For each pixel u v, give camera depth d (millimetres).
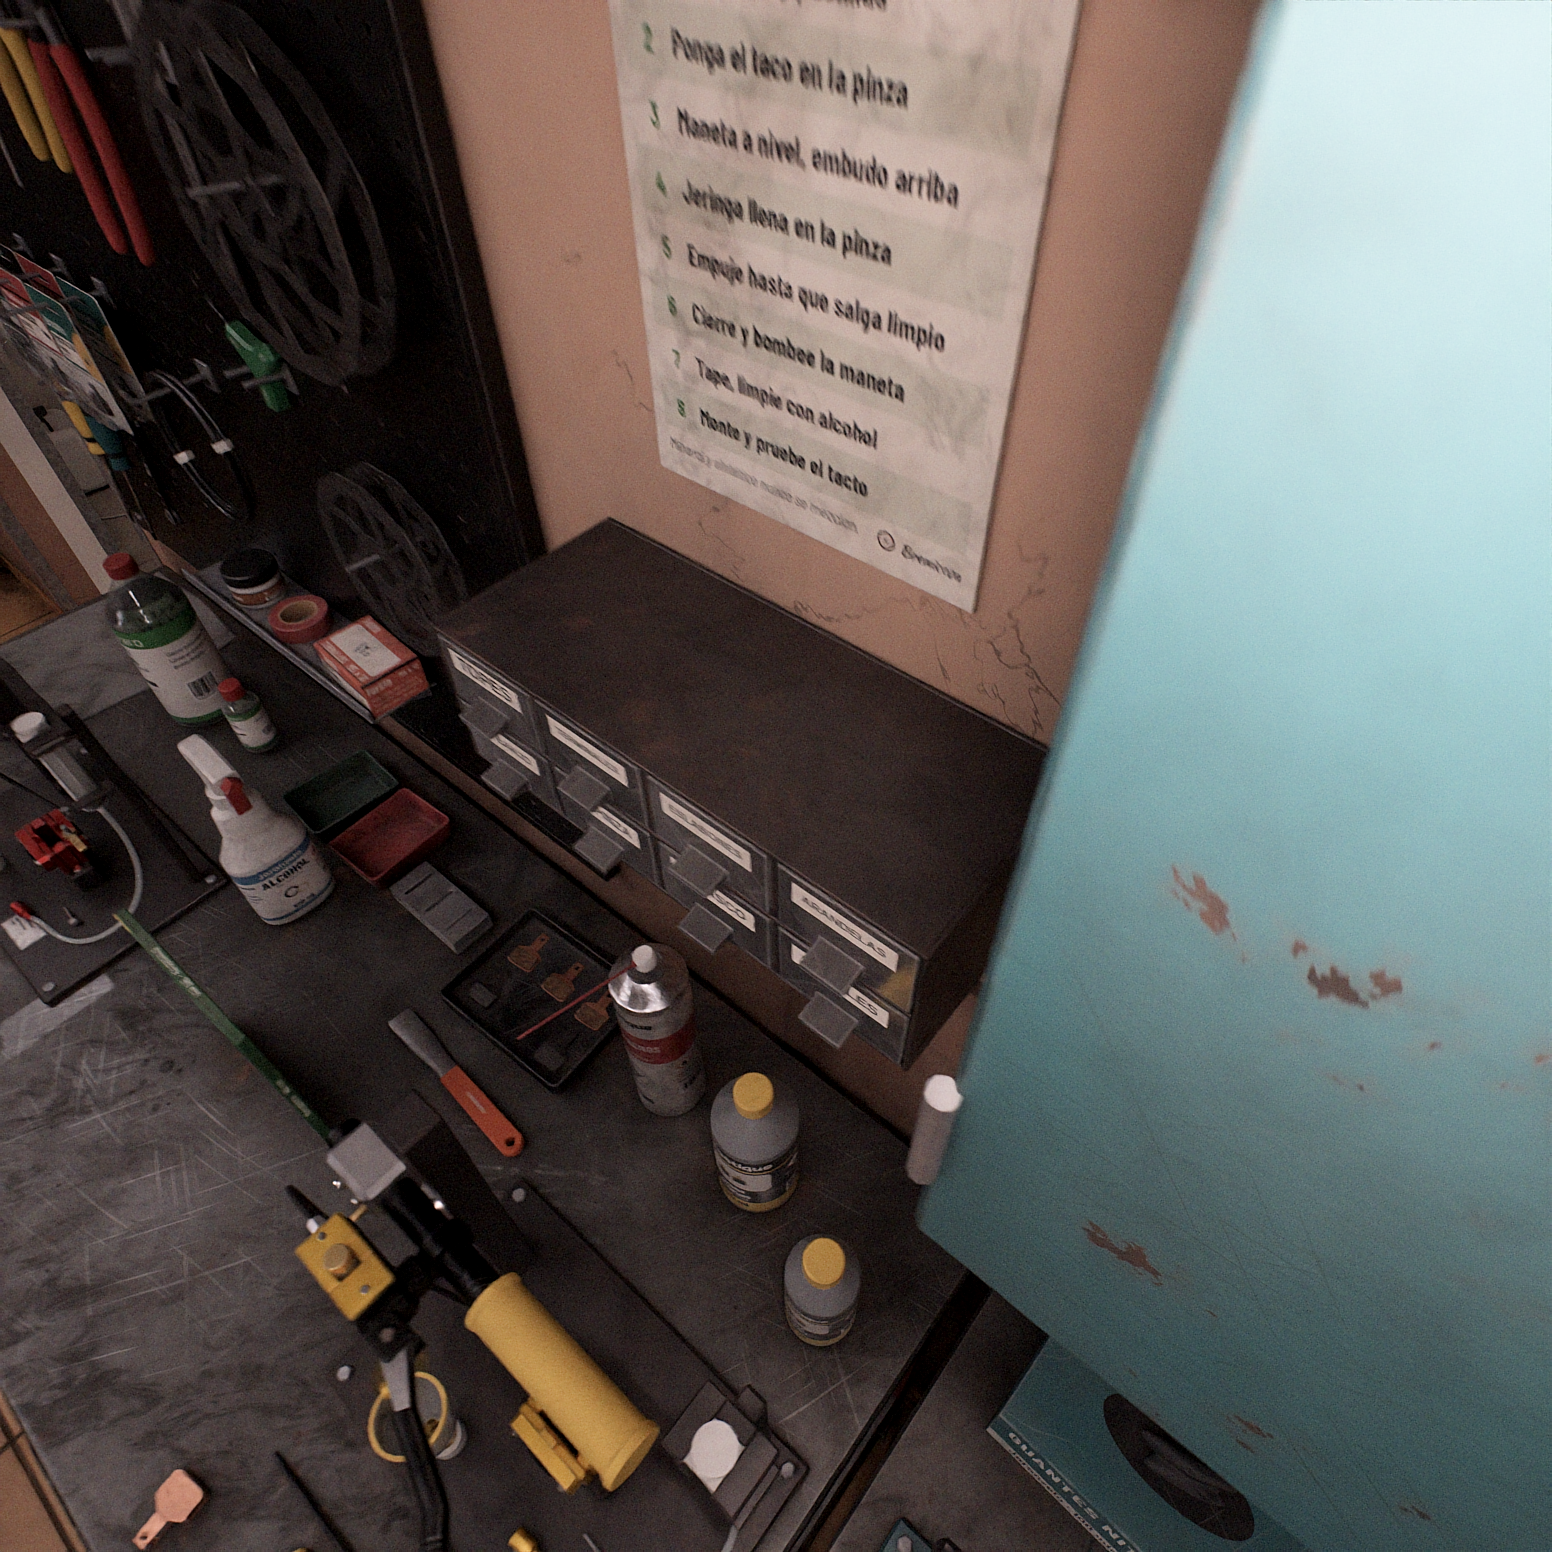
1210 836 117
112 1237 839
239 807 915
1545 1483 149
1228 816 113
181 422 1018
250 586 1028
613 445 578
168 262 800
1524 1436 145
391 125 507
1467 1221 126
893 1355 776
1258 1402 196
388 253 579
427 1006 985
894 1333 786
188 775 1198
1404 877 102
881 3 326
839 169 372
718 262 438
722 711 502
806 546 518
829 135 367
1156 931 133
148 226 782
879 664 525
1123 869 130
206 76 518
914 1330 787
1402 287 73
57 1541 1408
